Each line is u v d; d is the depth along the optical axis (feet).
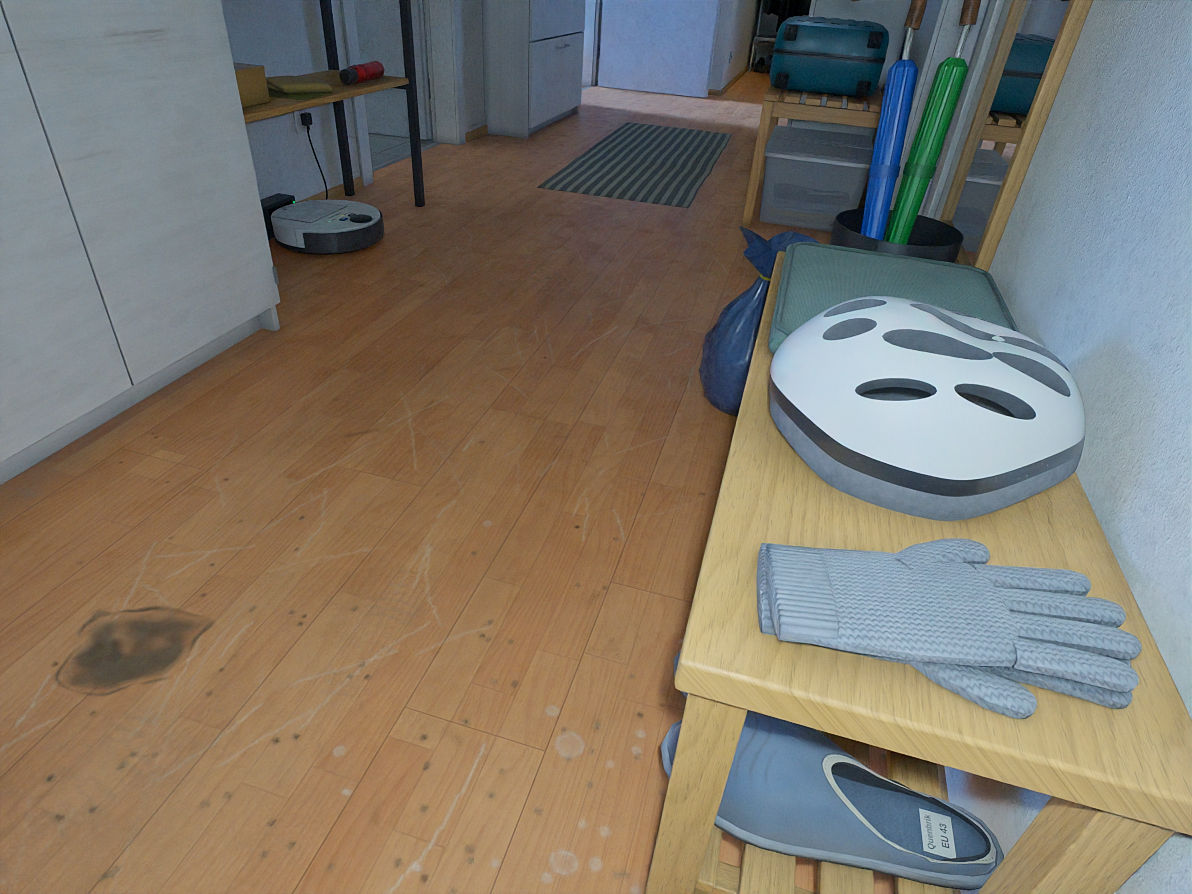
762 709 1.467
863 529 1.847
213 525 3.864
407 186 9.564
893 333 1.885
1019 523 1.906
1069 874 1.511
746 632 1.536
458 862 2.509
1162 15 2.312
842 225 3.764
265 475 4.250
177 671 3.089
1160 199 2.072
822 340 1.959
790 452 2.125
